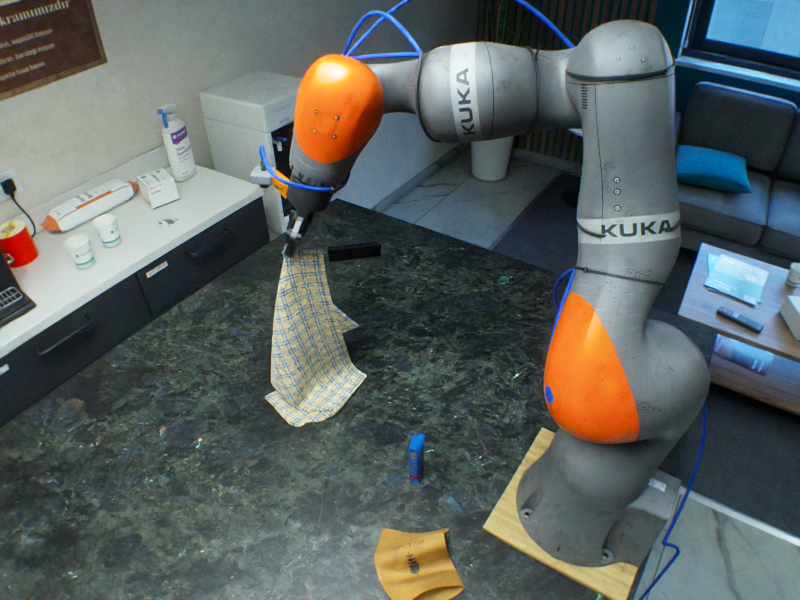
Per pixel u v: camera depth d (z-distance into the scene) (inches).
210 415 46.59
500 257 64.31
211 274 68.79
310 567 35.92
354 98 28.47
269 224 82.95
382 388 48.75
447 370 50.29
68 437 44.60
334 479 41.47
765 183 107.92
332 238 68.39
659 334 27.67
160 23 68.68
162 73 71.82
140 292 60.20
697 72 117.43
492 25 139.89
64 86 61.08
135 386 49.32
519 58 27.07
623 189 25.44
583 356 26.98
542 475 35.86
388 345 53.09
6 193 58.54
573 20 127.39
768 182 109.03
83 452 43.39
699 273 83.89
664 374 26.37
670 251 26.16
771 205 101.56
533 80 27.42
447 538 37.43
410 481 41.20
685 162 105.48
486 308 57.09
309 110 29.35
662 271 26.26
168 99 74.16
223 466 42.47
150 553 36.56
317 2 91.34
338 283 61.07
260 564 36.09
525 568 35.45
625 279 26.22
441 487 40.71
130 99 69.22
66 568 35.36
